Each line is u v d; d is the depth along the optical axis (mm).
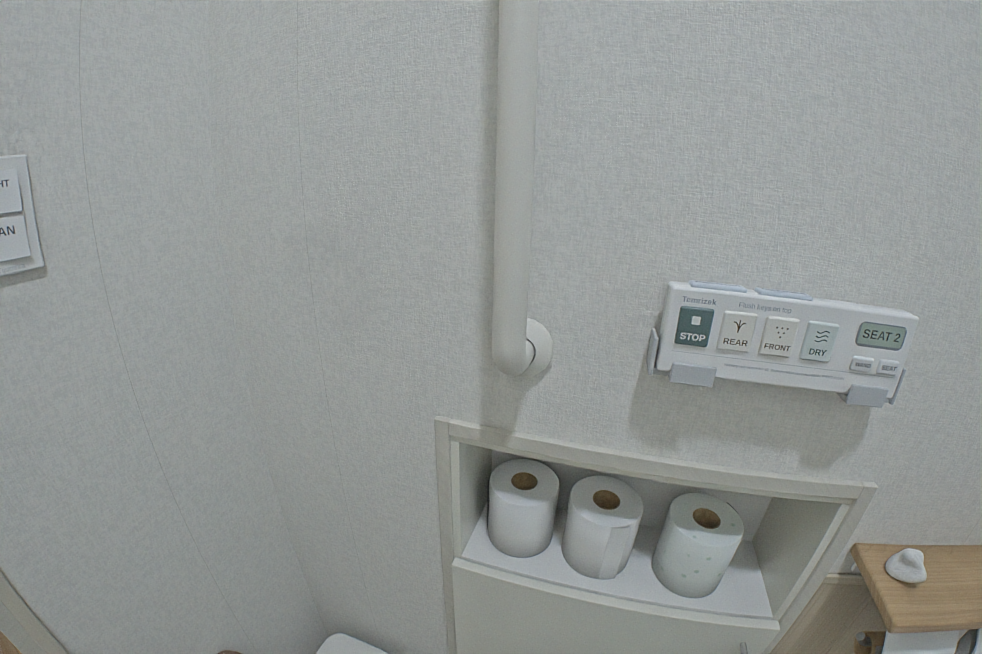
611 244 357
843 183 273
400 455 530
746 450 372
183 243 465
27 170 262
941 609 238
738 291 304
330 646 692
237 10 401
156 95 385
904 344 259
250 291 531
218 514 550
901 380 270
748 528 549
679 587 470
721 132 297
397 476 546
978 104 201
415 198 406
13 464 271
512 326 333
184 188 453
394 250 433
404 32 353
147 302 426
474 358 443
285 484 656
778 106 274
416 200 406
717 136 299
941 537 312
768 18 252
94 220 347
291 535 714
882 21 216
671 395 382
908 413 300
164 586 445
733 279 330
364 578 675
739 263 324
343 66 384
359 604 721
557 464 625
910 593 269
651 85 303
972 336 257
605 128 327
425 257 424
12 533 260
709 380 323
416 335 459
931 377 283
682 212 328
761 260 317
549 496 533
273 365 562
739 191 306
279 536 688
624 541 484
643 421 400
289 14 383
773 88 270
